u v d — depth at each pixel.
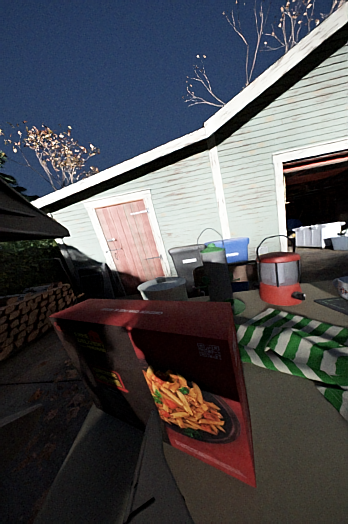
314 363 0.233
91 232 2.458
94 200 2.280
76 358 0.196
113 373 0.169
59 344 1.454
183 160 2.082
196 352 0.108
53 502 0.145
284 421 0.178
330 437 0.159
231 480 0.142
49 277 2.468
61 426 0.724
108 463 0.166
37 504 0.491
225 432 0.125
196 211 2.258
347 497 0.124
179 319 0.129
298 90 1.801
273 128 1.919
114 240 2.463
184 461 0.159
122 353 0.148
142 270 2.572
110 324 0.140
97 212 2.360
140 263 2.540
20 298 1.465
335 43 1.672
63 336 0.189
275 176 2.038
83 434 0.198
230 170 2.074
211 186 2.146
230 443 0.127
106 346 0.155
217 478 0.144
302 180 3.695
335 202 6.621
